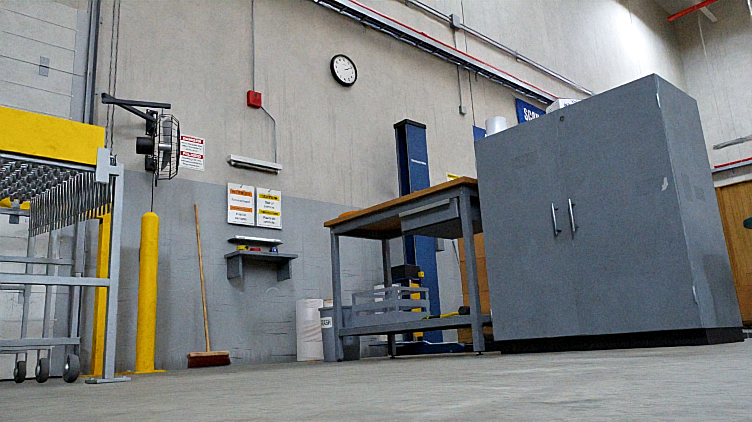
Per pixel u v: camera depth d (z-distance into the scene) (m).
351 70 6.225
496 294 2.732
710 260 2.269
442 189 3.070
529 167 2.680
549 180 2.593
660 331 2.202
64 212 2.357
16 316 3.616
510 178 2.752
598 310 2.352
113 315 1.839
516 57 8.782
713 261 2.290
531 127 2.698
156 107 4.187
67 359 2.093
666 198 2.205
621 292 2.291
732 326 2.276
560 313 2.475
